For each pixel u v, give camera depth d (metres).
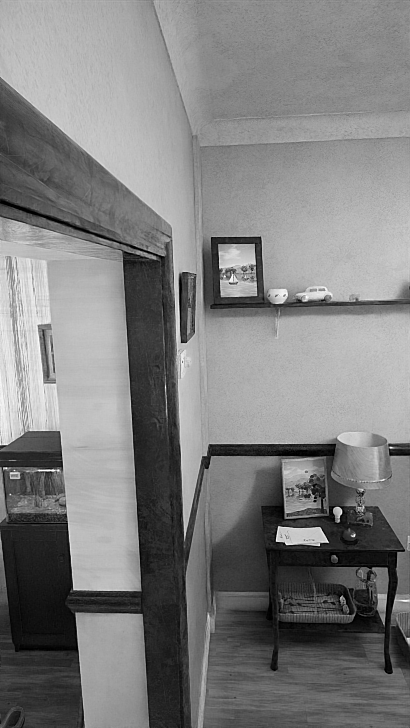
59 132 0.443
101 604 1.283
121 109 0.781
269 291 2.186
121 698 1.352
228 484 2.495
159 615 1.285
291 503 2.315
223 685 2.116
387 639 2.139
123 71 0.799
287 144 2.191
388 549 2.031
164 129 1.251
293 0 1.237
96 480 1.243
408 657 2.178
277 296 2.163
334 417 2.396
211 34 1.395
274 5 1.257
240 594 2.585
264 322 2.338
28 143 0.377
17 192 0.371
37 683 2.154
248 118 2.097
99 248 0.699
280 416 2.414
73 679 2.171
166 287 1.148
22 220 0.405
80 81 0.575
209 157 2.223
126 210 0.709
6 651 2.350
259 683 2.122
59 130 0.448
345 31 1.398
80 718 1.578
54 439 2.303
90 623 1.317
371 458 2.099
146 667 1.316
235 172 2.227
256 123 2.139
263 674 2.170
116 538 1.267
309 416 2.404
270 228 2.260
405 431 2.385
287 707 1.998
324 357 2.348
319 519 2.301
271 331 2.343
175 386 1.228
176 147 1.498
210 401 2.424
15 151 0.362
